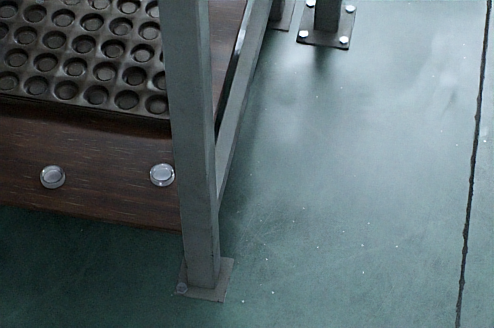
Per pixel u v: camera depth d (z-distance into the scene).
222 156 1.828
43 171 1.776
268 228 1.937
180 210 1.651
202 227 1.679
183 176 1.563
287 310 1.843
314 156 2.028
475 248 1.913
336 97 2.109
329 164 2.017
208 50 1.366
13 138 1.832
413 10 2.240
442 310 1.843
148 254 1.906
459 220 1.946
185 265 1.887
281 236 1.927
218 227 1.762
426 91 2.117
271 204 1.966
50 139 1.830
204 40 1.323
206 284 1.846
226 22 1.983
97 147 1.821
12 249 1.912
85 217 1.749
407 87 2.123
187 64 1.337
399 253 1.907
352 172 2.007
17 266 1.892
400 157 2.026
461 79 2.134
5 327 1.825
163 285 1.871
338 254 1.906
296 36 2.199
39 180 1.782
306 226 1.939
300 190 1.984
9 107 1.870
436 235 1.928
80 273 1.884
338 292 1.863
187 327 1.825
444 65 2.155
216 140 1.849
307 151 2.034
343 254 1.906
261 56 2.169
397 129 2.064
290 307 1.846
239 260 1.899
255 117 2.080
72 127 1.845
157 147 1.821
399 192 1.981
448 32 2.206
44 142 1.827
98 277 1.880
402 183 1.993
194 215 1.653
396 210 1.959
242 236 1.927
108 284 1.872
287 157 2.026
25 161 1.804
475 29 2.210
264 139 2.050
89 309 1.844
